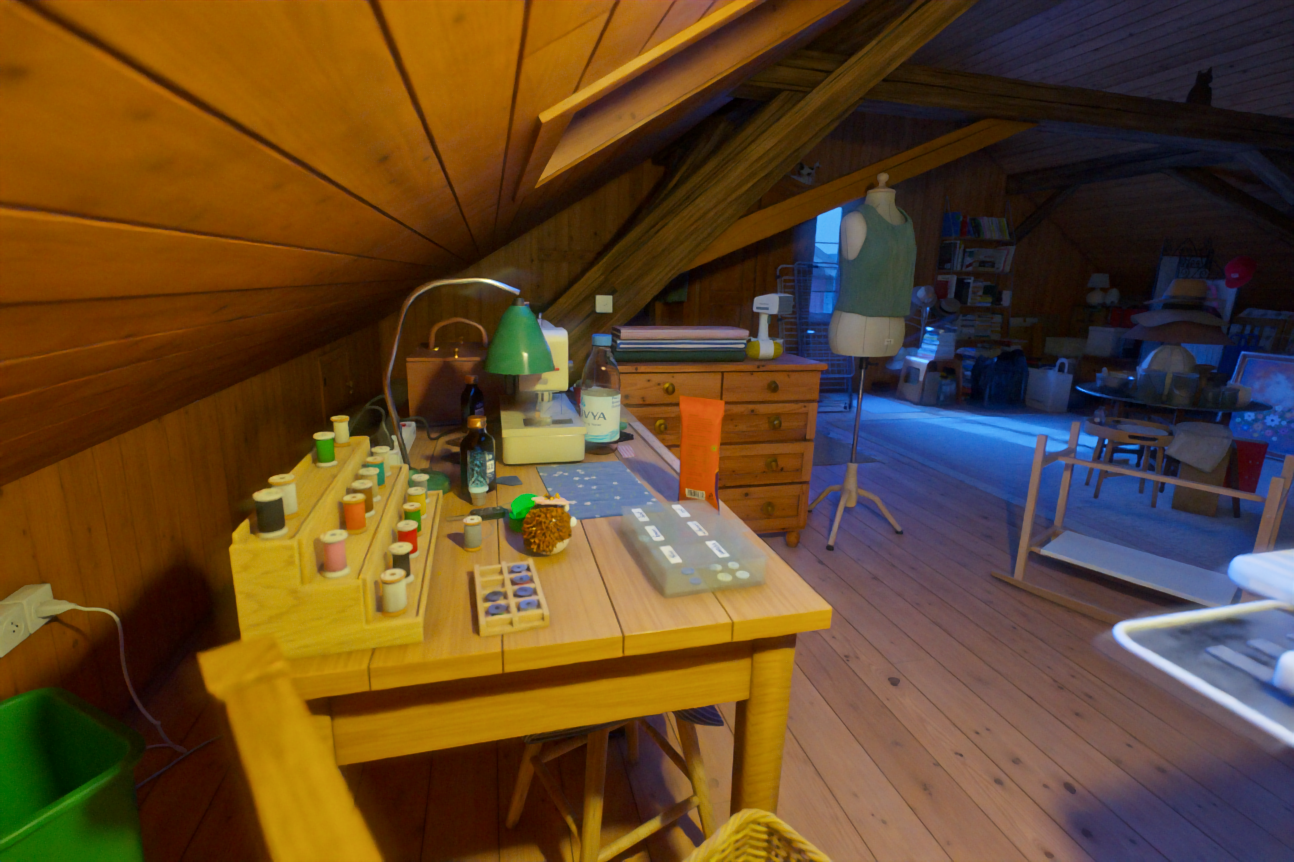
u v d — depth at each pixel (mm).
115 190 310
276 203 482
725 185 2254
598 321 2662
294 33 267
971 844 1228
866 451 4112
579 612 689
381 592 682
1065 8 4318
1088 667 1817
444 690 651
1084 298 6965
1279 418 4219
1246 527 2940
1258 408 3227
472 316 5283
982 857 1200
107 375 738
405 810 1268
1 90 200
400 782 1337
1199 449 3007
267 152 375
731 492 2400
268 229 539
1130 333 3463
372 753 646
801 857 566
